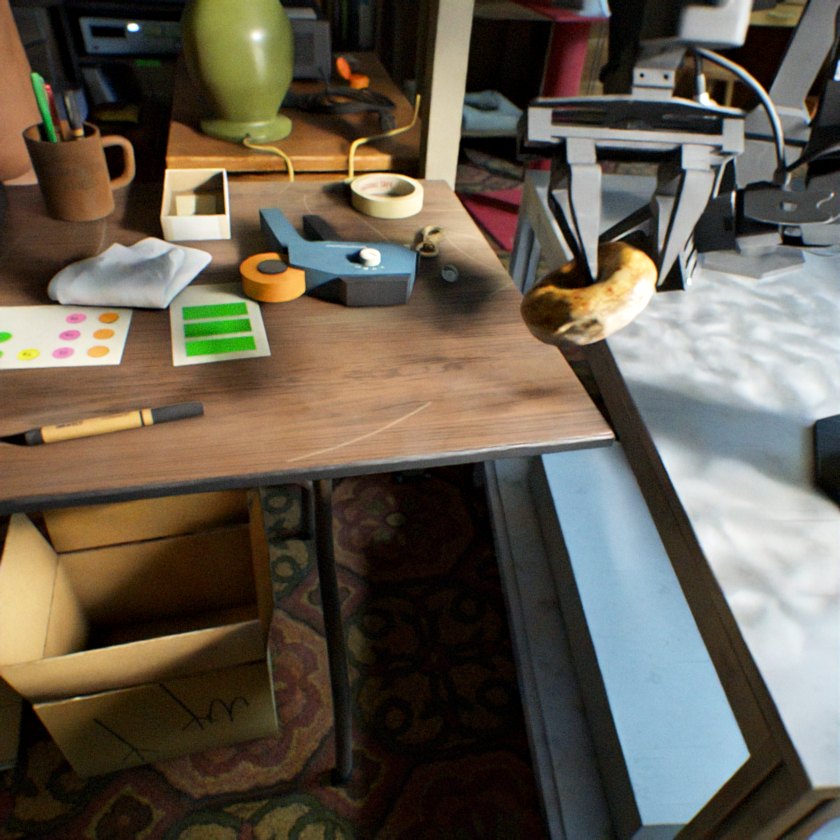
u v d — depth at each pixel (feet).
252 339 2.171
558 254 2.971
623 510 3.953
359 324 2.295
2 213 2.635
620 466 4.240
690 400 2.148
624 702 3.048
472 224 2.977
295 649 4.017
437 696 3.864
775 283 2.817
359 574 4.461
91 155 2.583
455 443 1.875
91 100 8.654
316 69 4.599
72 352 2.046
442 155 3.565
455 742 3.673
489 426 1.942
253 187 3.097
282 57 3.513
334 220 2.899
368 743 3.633
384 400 1.995
